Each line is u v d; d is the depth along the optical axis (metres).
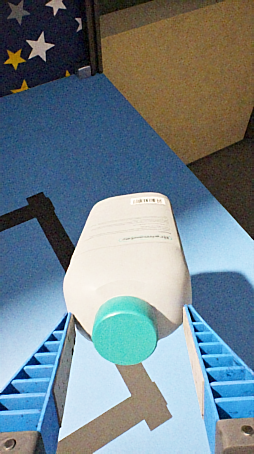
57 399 0.182
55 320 0.533
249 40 1.352
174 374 0.491
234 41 1.316
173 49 1.200
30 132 0.756
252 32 1.330
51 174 0.691
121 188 0.672
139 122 0.774
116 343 0.212
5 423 0.166
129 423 0.458
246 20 1.273
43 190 0.669
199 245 0.604
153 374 0.491
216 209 0.646
